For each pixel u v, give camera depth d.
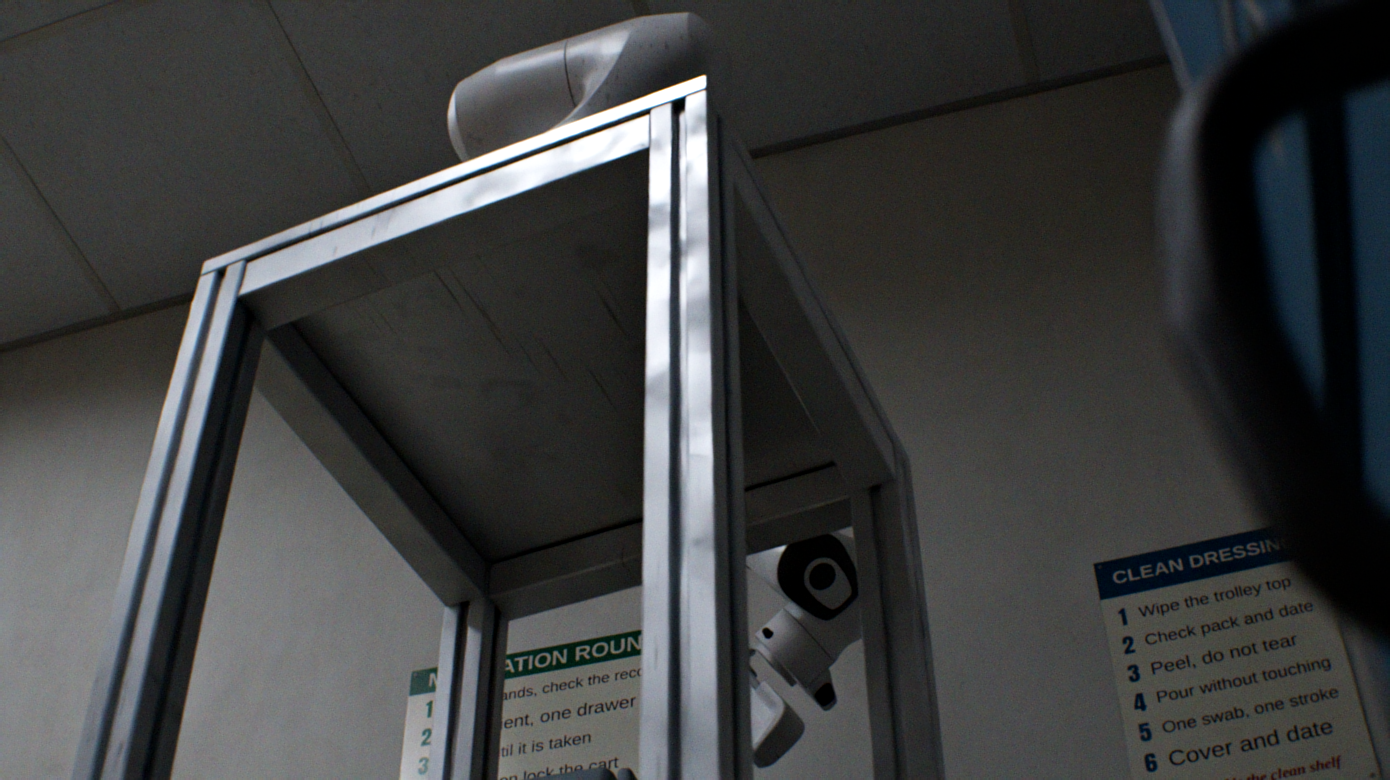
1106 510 2.447
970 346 2.738
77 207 3.270
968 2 2.975
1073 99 3.067
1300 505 0.153
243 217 3.297
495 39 3.021
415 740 2.524
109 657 0.996
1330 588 0.149
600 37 1.509
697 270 1.006
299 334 1.273
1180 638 2.261
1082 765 2.188
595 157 1.126
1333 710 2.119
